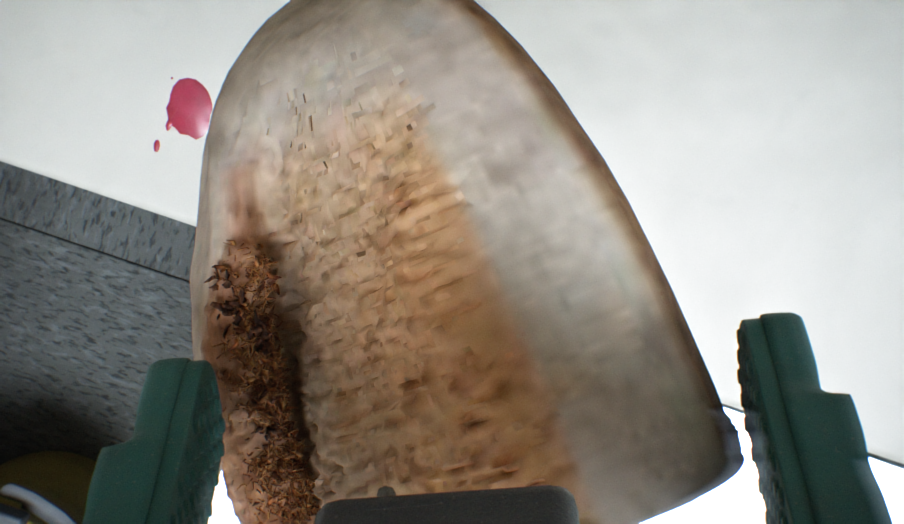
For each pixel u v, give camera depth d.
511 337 0.281
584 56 0.627
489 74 0.296
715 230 0.634
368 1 0.318
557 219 0.282
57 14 0.640
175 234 1.574
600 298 0.279
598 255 0.281
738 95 0.625
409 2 0.312
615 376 0.277
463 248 0.284
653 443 0.277
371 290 0.299
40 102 0.646
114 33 0.639
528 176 0.285
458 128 0.290
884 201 0.627
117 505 0.265
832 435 0.262
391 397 0.294
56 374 1.605
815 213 0.630
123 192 0.649
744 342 0.290
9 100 0.647
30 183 1.576
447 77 0.296
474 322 0.282
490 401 0.281
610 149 0.632
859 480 0.252
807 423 0.264
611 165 0.633
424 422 0.289
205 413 0.295
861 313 0.634
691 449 0.278
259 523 0.322
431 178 0.289
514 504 0.202
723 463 0.281
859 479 0.253
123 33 0.639
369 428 0.299
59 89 0.645
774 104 0.624
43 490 1.465
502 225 0.283
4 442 1.620
